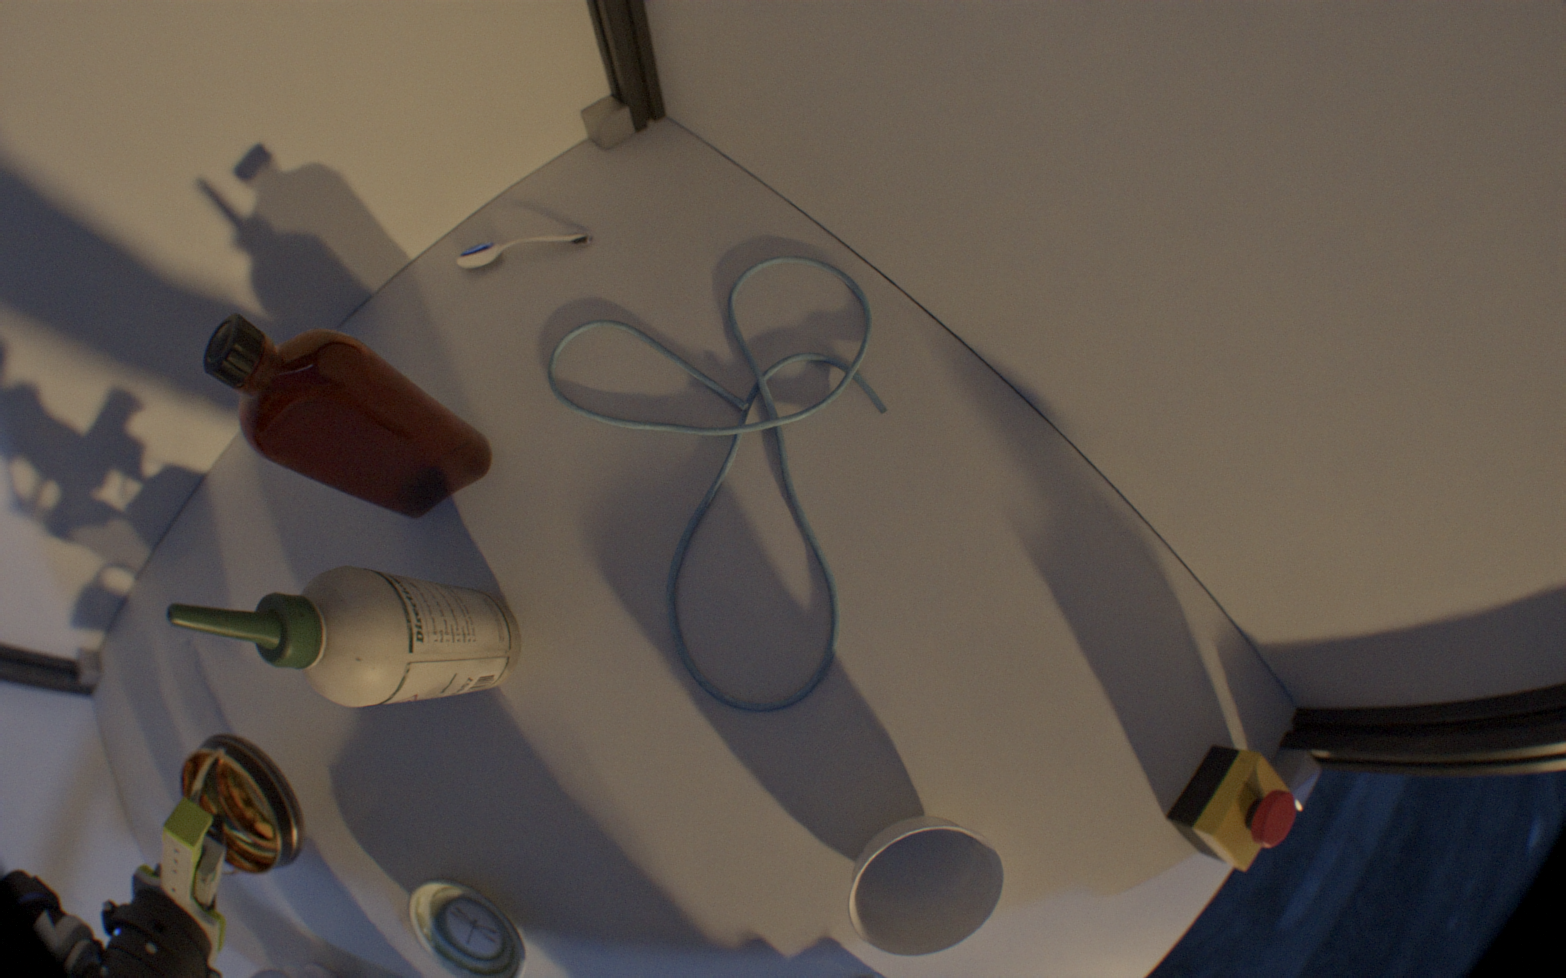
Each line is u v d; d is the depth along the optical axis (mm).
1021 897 216
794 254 414
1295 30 84
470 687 242
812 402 361
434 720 270
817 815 252
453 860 227
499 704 278
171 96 150
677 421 357
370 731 262
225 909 147
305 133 264
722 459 346
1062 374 310
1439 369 89
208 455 334
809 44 284
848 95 294
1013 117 217
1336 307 129
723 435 352
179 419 287
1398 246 90
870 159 323
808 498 334
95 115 100
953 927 186
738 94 379
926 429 351
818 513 330
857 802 255
